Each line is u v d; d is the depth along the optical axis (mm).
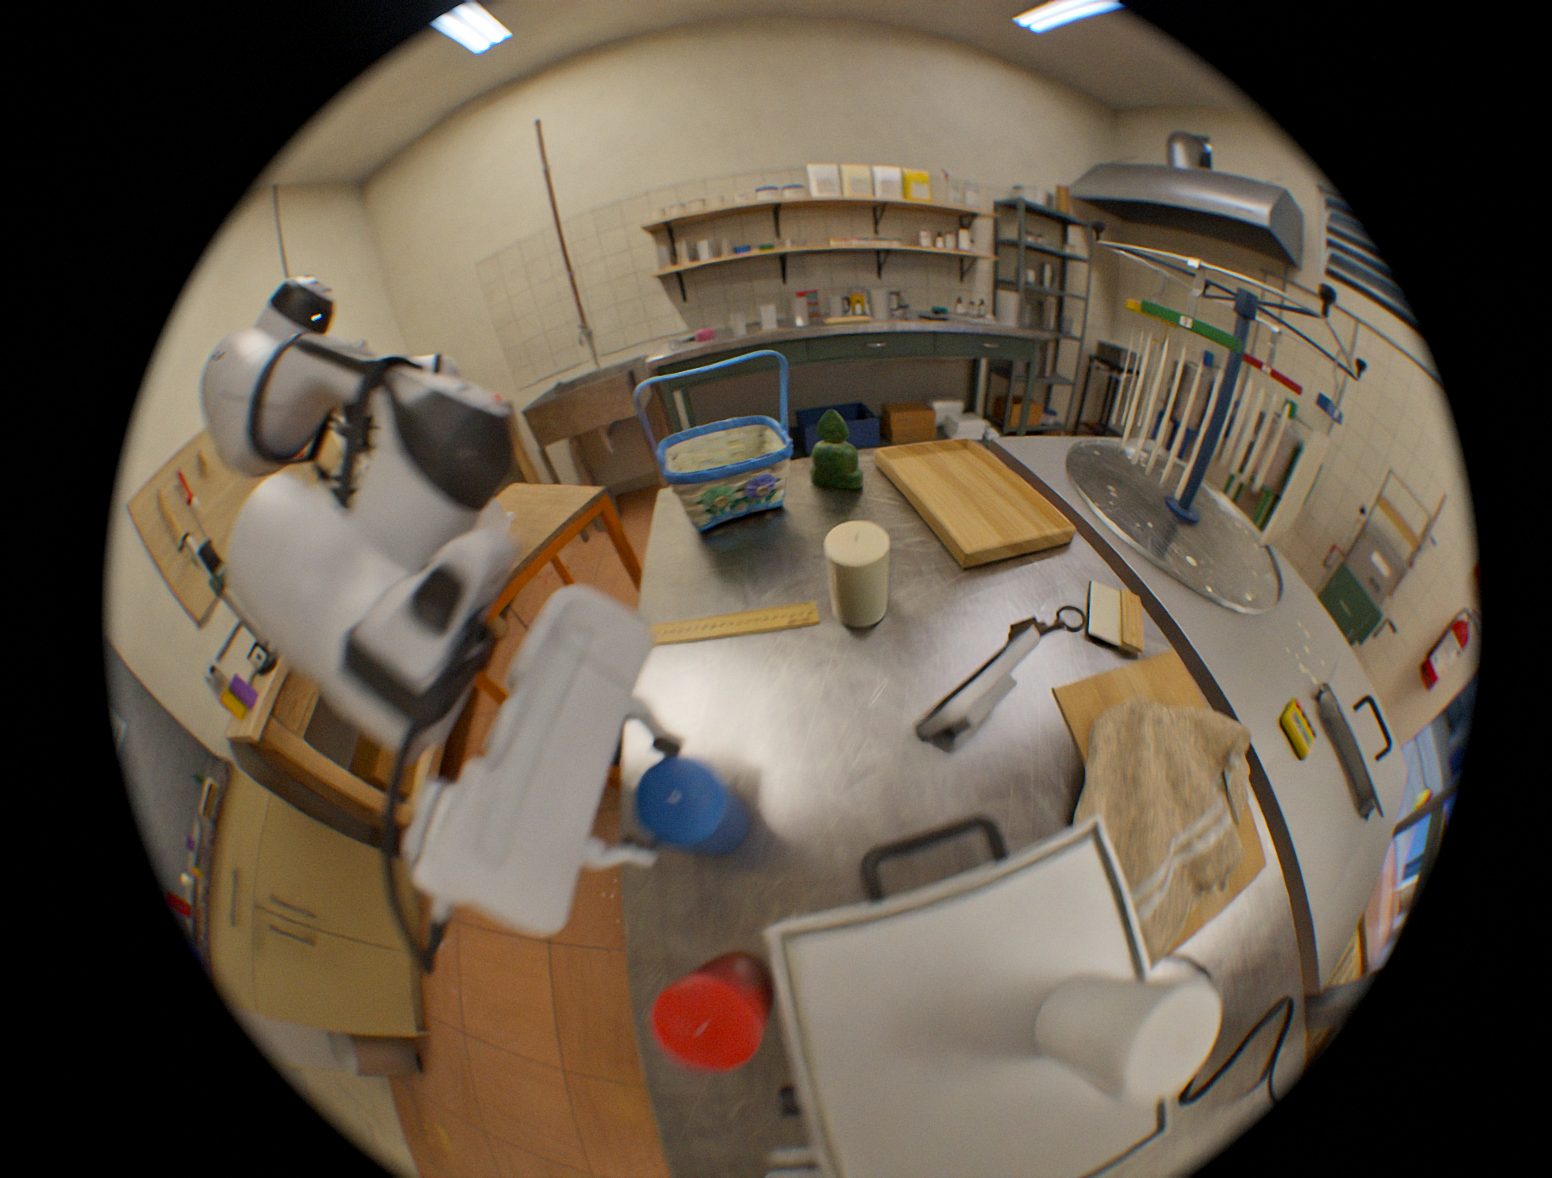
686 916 239
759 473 496
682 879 261
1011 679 305
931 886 219
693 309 1676
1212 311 905
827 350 1469
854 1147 69
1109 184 755
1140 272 1268
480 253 1042
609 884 887
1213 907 135
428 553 169
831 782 308
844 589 369
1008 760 294
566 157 801
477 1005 527
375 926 465
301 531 78
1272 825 158
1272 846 135
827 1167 57
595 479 2280
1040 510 505
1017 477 539
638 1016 177
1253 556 392
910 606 426
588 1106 358
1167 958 127
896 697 354
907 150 1033
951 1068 102
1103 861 170
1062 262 1480
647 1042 161
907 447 634
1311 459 168
